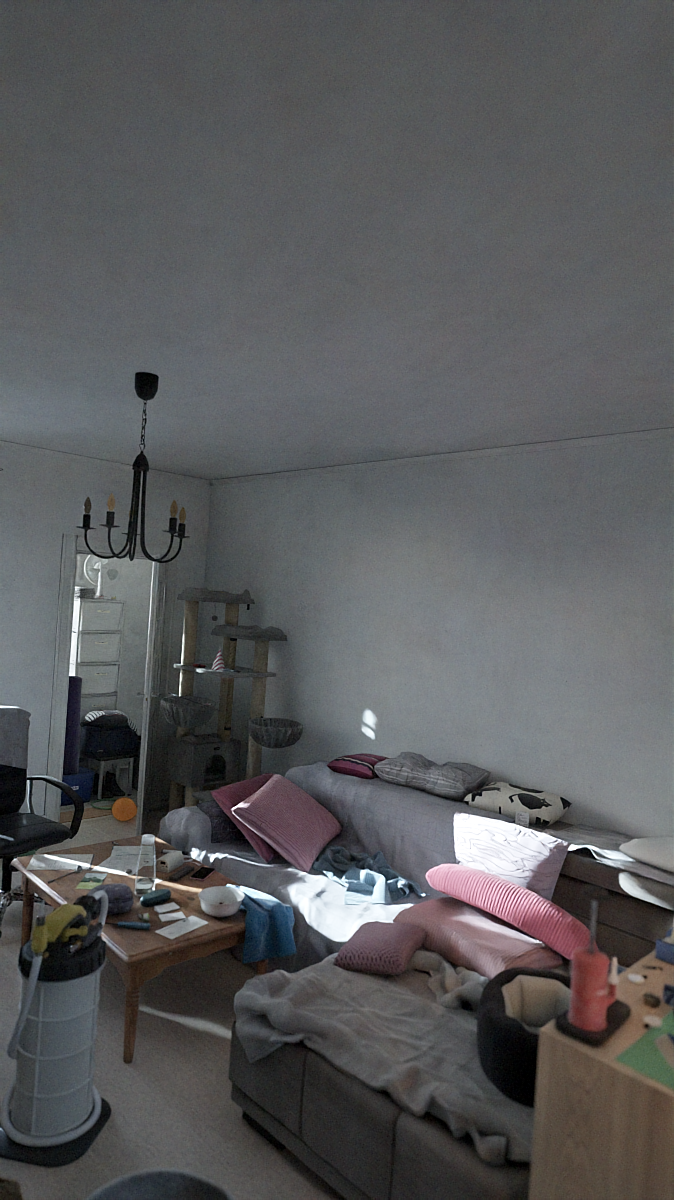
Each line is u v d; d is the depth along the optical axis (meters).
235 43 1.293
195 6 1.217
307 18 1.226
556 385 3.115
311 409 3.782
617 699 3.825
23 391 3.802
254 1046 2.493
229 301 2.444
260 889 3.712
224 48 1.306
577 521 4.031
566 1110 1.723
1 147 1.653
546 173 1.615
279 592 5.758
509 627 4.297
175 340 2.865
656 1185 1.574
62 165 1.708
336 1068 2.294
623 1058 1.680
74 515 5.631
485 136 1.502
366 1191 2.158
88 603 6.502
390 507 4.991
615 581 3.864
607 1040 1.749
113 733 6.442
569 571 4.049
